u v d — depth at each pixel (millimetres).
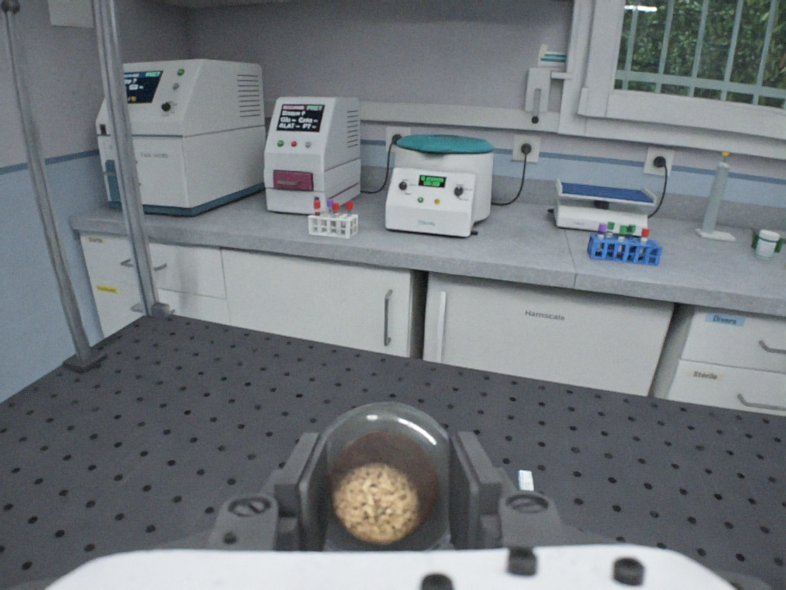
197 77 1139
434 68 1445
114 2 779
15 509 520
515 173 1511
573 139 1424
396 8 1400
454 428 721
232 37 1560
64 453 621
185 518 541
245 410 741
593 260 1008
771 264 1042
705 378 968
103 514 533
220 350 907
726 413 757
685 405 780
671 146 1355
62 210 1219
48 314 1215
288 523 98
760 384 940
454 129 1505
